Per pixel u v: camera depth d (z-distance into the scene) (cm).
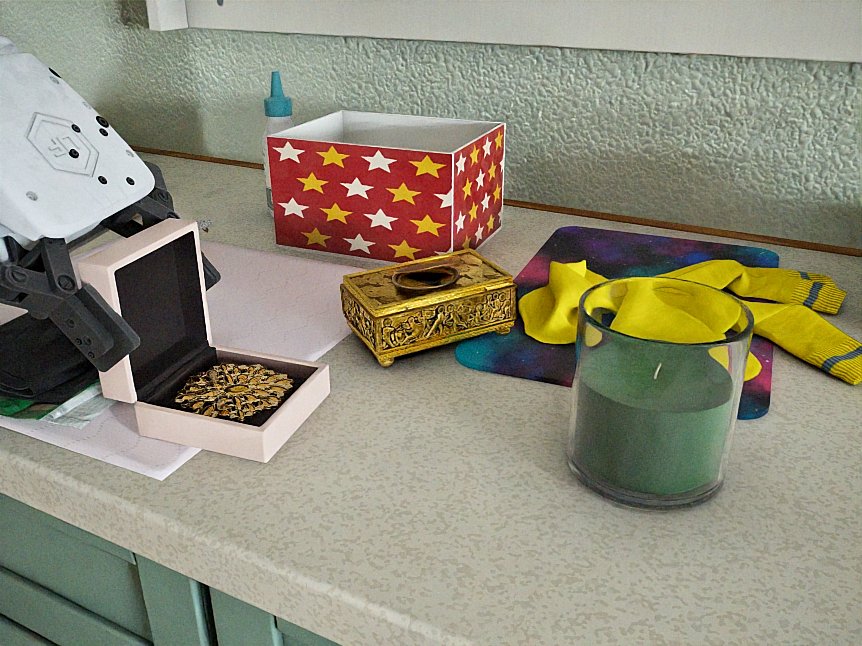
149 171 46.5
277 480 40.5
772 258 67.8
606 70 75.4
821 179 70.2
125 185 44.2
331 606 33.9
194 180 92.9
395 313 49.6
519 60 79.0
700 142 73.8
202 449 43.0
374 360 52.2
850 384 49.0
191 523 37.5
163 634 46.9
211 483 40.3
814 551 35.6
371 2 80.9
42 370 48.3
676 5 67.6
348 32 83.4
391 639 32.8
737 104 71.1
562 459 42.0
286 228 70.6
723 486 39.9
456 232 65.2
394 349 50.4
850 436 43.8
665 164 76.1
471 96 82.9
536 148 81.7
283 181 68.8
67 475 41.0
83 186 41.7
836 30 62.8
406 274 53.9
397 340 50.3
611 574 34.3
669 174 76.3
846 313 58.5
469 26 76.9
